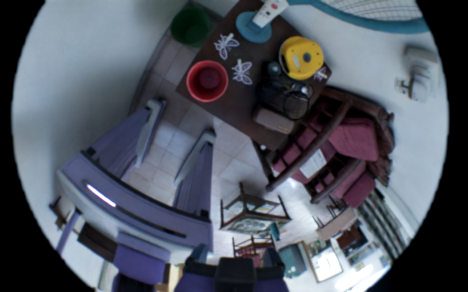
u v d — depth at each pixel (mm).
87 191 183
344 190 1098
